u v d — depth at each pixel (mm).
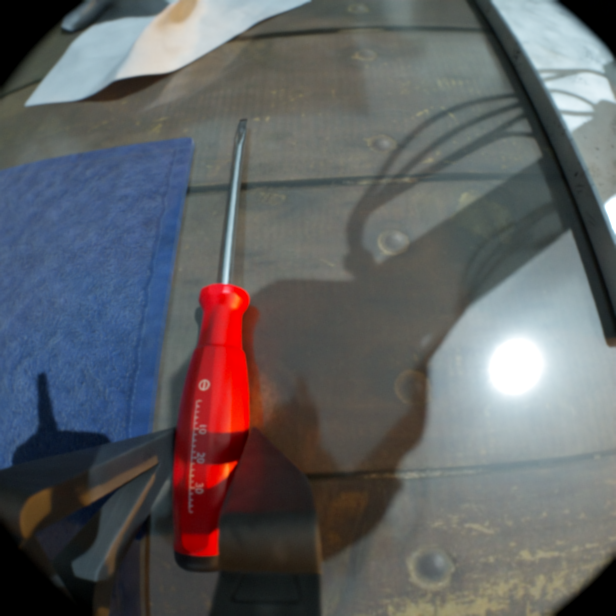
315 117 206
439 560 121
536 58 197
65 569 79
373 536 125
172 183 189
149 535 129
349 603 117
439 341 152
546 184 180
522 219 172
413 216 176
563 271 160
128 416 143
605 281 155
